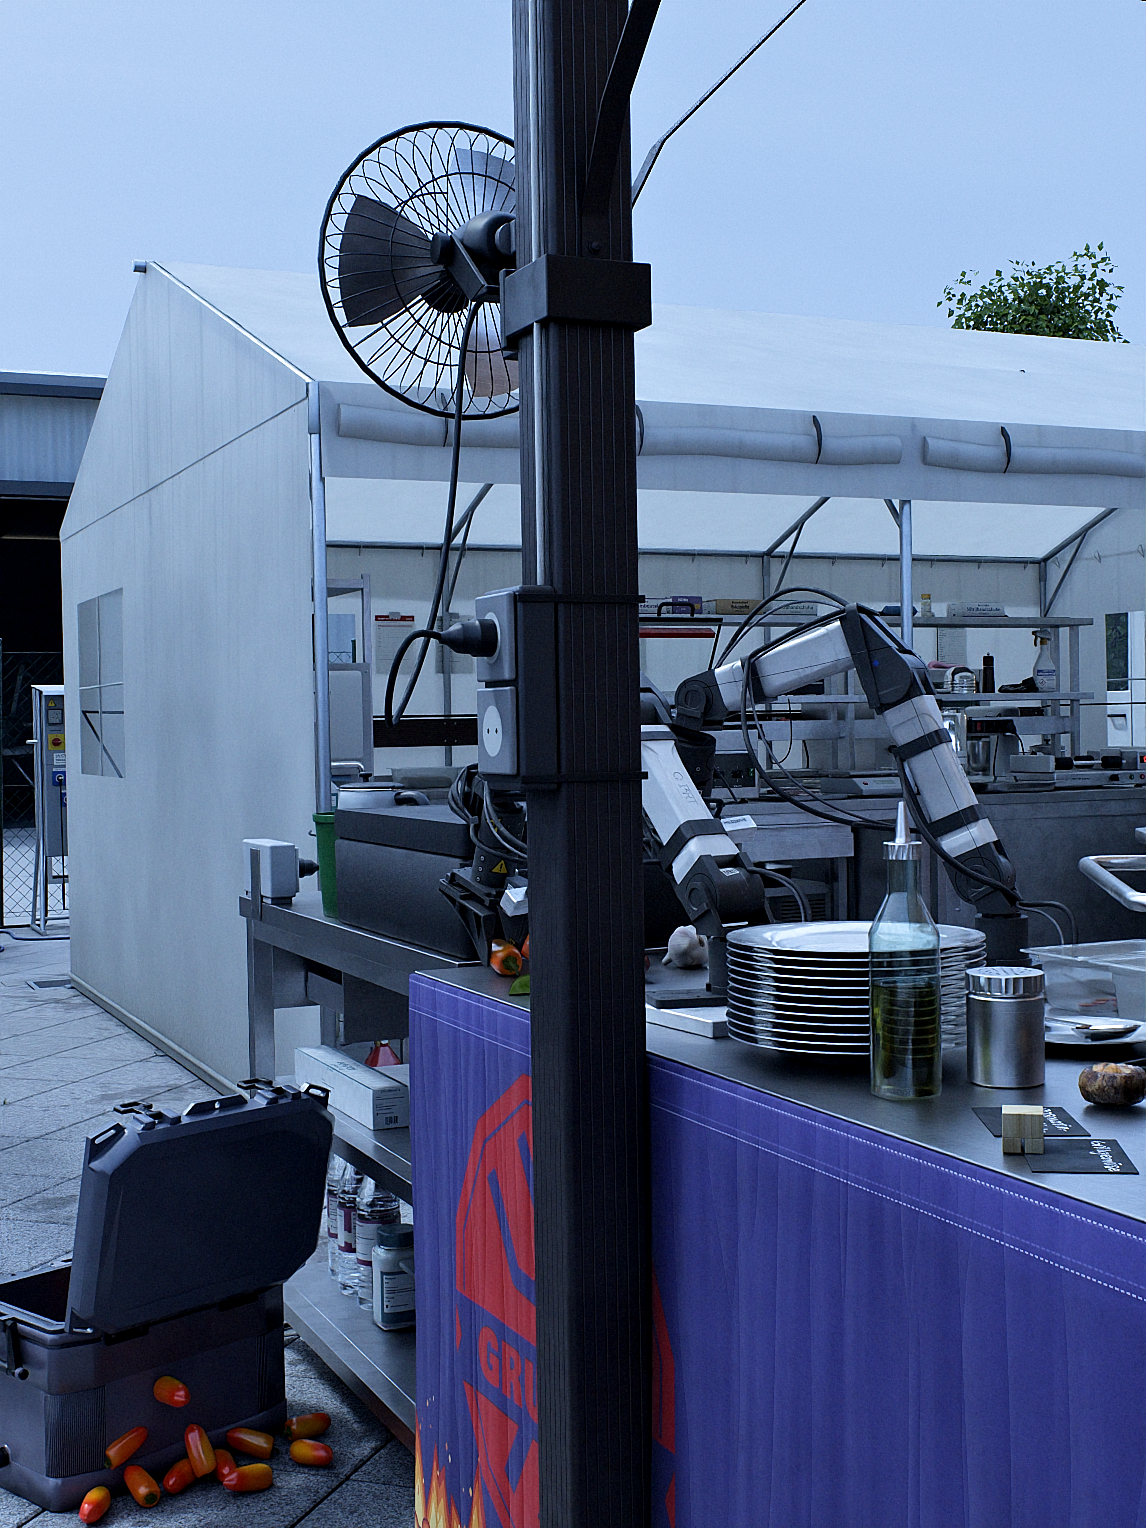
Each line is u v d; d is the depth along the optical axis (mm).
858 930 1907
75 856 8588
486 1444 2247
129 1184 2812
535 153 1782
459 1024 2311
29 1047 7152
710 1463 1728
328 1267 3684
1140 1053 1788
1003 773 8255
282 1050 5411
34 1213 4682
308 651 5085
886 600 10717
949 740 2254
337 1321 3348
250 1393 3133
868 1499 1492
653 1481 1831
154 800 6977
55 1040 7305
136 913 7297
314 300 6512
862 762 9826
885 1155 1461
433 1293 2416
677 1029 1975
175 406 6480
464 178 2127
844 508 9995
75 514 8365
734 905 2034
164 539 6703
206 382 6060
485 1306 2244
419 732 9488
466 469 5188
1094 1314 1237
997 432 5938
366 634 6245
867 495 5729
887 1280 1461
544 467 1801
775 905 8281
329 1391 3390
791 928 1910
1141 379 7530
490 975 2426
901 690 2235
